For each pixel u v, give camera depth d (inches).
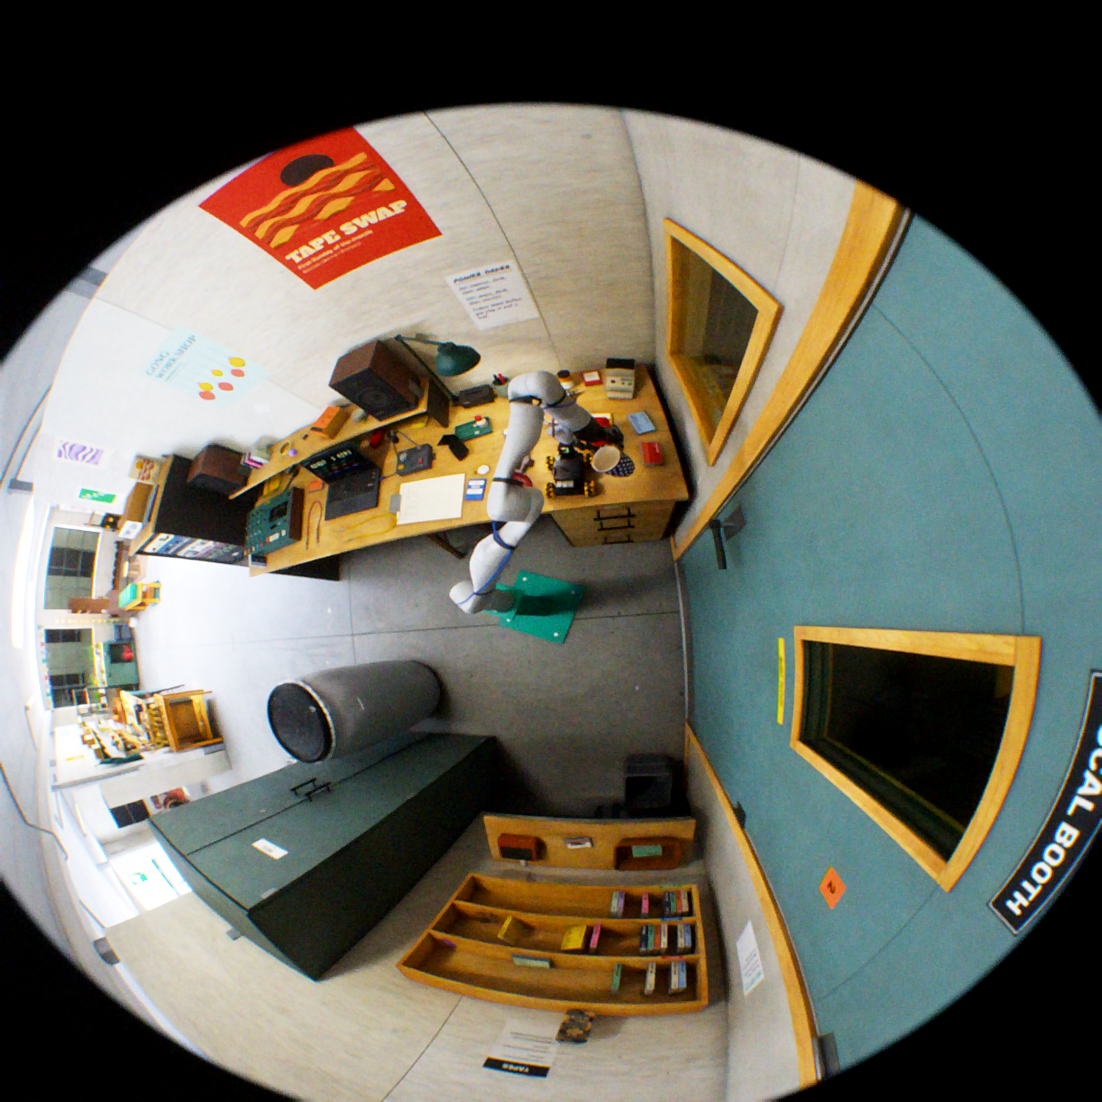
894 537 8.87
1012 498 2.52
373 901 29.35
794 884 13.14
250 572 61.38
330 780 48.74
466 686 80.44
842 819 11.19
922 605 7.78
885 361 4.82
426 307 25.74
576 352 38.32
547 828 44.33
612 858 41.85
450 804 54.65
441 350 25.05
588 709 73.49
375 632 86.91
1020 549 2.73
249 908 14.29
